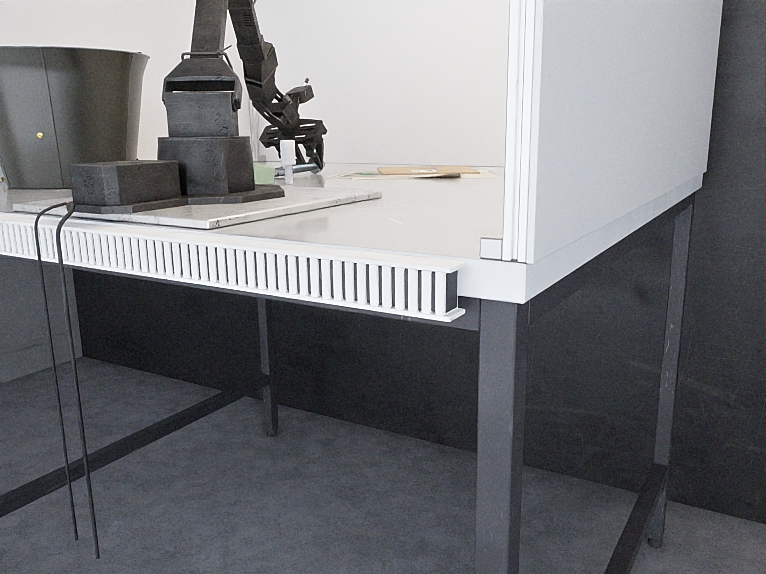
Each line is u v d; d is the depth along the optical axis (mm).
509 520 602
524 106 507
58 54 1132
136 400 2523
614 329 1798
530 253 528
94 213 780
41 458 2091
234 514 1778
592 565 1557
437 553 1607
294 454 2097
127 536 1688
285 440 2190
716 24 1313
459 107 1691
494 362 575
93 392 2604
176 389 2624
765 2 1483
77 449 2146
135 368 2846
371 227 725
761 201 1565
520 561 1575
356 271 584
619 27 678
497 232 683
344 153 1893
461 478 1944
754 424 1672
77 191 801
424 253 578
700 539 1649
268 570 1553
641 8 751
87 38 1541
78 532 1707
